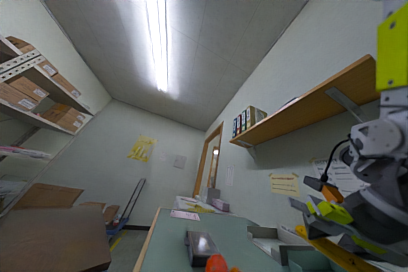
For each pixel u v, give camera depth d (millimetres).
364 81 294
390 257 154
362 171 171
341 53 468
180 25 1041
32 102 952
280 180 542
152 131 2418
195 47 1187
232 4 864
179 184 2205
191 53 1250
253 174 736
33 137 1329
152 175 2077
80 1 1015
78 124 1412
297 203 202
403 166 126
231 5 870
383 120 119
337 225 167
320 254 281
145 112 2531
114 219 1509
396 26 102
